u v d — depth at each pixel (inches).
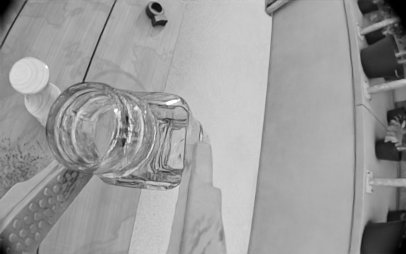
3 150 10.99
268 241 55.05
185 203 2.36
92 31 14.64
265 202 59.97
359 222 37.17
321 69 55.25
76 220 12.81
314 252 43.53
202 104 57.35
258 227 59.44
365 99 44.15
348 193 41.26
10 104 11.44
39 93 6.99
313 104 54.93
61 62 13.33
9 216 2.12
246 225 61.03
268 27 78.37
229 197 58.76
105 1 15.34
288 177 55.71
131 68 16.01
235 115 63.51
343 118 46.65
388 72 41.72
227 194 58.49
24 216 2.30
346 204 40.95
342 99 47.96
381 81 55.65
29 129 11.95
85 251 12.82
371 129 44.30
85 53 14.25
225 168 59.15
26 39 12.16
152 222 46.30
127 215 14.63
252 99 68.38
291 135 58.63
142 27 16.86
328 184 45.71
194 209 2.23
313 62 58.18
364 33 48.09
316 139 51.54
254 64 70.98
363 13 55.40
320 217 45.01
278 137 62.53
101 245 13.41
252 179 64.34
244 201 61.60
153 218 46.53
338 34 52.65
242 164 62.80
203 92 57.99
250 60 70.11
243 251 59.39
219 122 59.86
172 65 53.64
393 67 39.79
